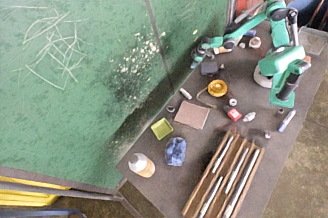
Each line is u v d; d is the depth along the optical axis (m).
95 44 0.652
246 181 0.684
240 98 0.889
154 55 0.958
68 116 0.699
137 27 0.775
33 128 0.609
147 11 0.780
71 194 0.909
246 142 0.762
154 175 0.770
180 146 0.788
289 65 0.425
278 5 0.585
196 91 0.965
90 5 0.576
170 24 0.948
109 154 1.038
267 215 1.239
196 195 0.692
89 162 0.927
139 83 0.963
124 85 0.876
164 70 1.104
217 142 0.793
